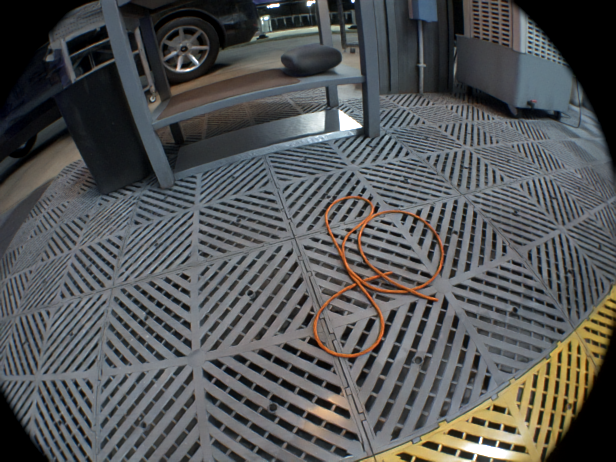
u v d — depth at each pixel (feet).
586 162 2.173
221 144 2.931
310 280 1.571
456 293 1.357
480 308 1.260
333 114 3.155
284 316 1.426
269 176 2.419
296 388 1.152
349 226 1.834
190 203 2.491
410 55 3.467
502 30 2.343
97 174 2.594
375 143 2.650
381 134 2.792
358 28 2.021
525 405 0.838
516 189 1.923
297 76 2.546
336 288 1.506
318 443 1.035
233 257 1.774
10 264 2.228
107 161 2.548
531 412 0.805
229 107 4.336
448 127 2.849
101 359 1.315
